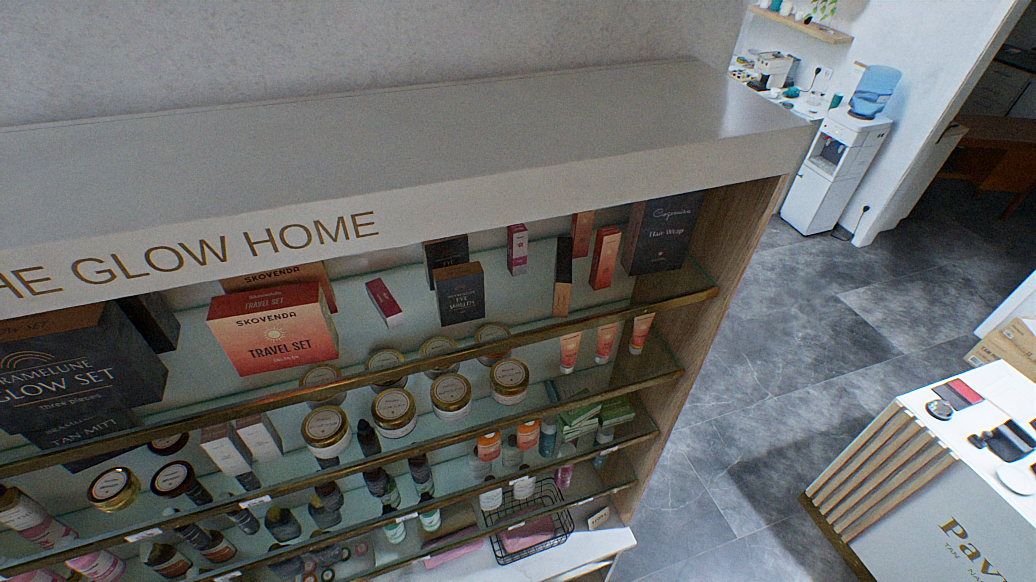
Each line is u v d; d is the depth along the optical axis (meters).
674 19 0.857
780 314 3.450
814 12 3.688
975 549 1.708
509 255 0.940
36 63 0.612
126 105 0.672
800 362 3.138
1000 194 4.719
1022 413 1.826
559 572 1.614
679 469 2.587
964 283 3.746
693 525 2.379
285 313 0.708
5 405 0.651
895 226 4.242
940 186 4.799
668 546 2.306
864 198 3.908
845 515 2.220
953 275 3.812
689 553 2.286
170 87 0.675
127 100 0.669
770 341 3.262
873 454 2.014
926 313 3.496
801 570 2.245
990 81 4.994
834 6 3.551
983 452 1.707
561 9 0.782
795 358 3.161
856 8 3.652
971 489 1.678
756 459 2.640
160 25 0.628
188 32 0.642
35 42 0.598
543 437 1.485
